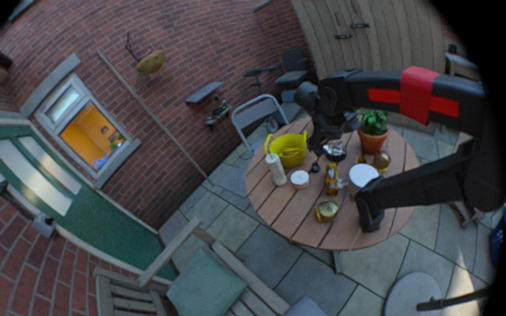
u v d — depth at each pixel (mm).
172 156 1802
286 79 1815
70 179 1011
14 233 259
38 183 576
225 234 1448
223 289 617
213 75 1683
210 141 2028
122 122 1329
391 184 180
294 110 1921
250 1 1360
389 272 587
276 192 548
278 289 927
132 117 1371
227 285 626
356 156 452
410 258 532
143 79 1268
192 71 1522
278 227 463
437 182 85
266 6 1302
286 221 461
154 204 1868
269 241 1193
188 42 1324
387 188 189
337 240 346
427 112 65
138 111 1384
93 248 701
